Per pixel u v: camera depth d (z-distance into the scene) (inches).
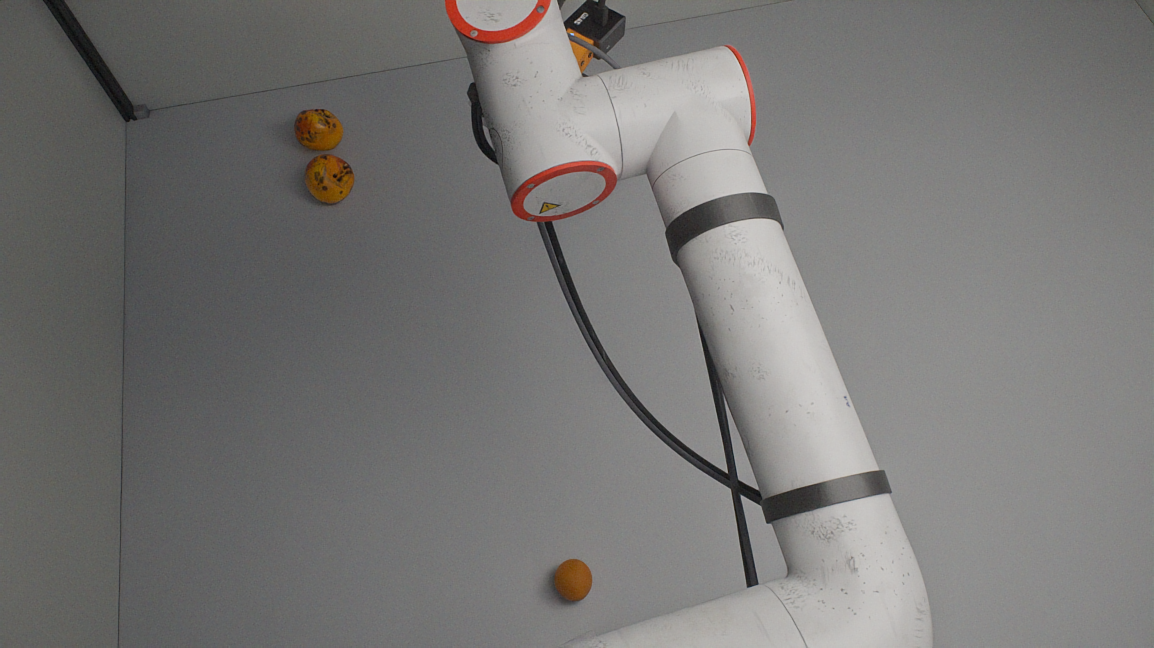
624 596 44.20
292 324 51.75
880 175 56.99
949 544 45.45
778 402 21.54
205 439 48.29
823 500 20.63
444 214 55.56
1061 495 46.71
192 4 53.45
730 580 44.58
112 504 45.61
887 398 49.40
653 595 44.22
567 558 45.12
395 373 50.20
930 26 63.45
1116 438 48.25
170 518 46.18
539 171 23.25
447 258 53.96
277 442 48.20
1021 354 50.73
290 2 54.91
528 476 47.23
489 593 44.28
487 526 45.93
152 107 59.60
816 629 19.17
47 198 45.54
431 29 59.31
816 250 54.20
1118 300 52.44
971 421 48.73
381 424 48.69
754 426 21.93
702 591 44.32
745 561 24.54
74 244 47.53
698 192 23.37
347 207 55.83
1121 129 58.77
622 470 47.39
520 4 24.45
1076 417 48.84
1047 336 51.29
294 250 54.26
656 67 24.53
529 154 23.48
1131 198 56.04
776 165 57.40
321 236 54.76
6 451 37.06
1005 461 47.61
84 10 52.16
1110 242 54.44
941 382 49.88
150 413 49.04
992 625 43.53
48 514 39.30
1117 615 43.77
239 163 57.54
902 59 61.91
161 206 55.88
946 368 50.30
